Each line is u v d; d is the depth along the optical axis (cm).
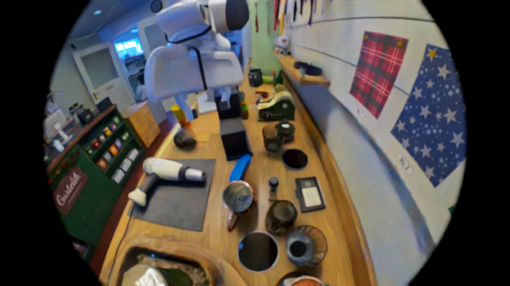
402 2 8.1
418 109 11.0
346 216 27.8
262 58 129.3
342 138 35.8
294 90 82.7
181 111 60.1
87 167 80.0
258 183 42.5
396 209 15.0
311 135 56.7
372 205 21.4
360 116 24.9
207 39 20.4
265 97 89.4
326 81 36.6
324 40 35.9
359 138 27.9
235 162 49.6
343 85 30.3
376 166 21.8
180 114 60.6
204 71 21.2
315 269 22.0
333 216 31.7
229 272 20.7
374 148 22.7
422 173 10.2
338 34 27.7
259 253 25.9
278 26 107.4
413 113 11.9
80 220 57.7
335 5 24.7
